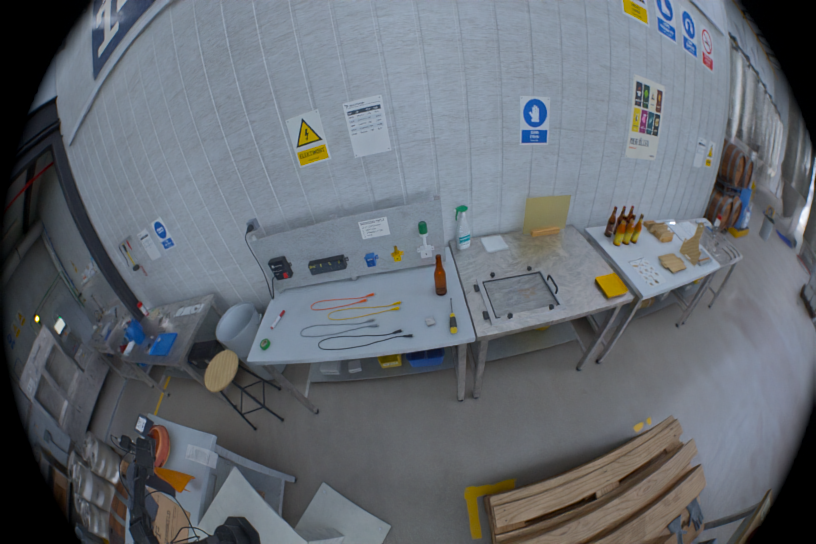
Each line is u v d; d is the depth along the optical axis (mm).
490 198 1460
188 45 608
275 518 508
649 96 920
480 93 1062
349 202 1416
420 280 1369
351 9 743
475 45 897
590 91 996
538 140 1219
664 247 1253
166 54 572
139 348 1300
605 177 1357
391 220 1221
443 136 1210
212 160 1105
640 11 526
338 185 1341
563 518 653
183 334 1369
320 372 1691
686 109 883
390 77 995
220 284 1719
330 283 1469
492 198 1460
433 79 1013
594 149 1234
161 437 615
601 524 520
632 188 1399
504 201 1476
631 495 550
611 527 524
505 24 810
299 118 1067
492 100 1085
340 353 1086
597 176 1359
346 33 824
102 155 725
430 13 788
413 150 1251
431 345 1061
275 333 1225
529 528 668
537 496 754
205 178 1163
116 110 596
